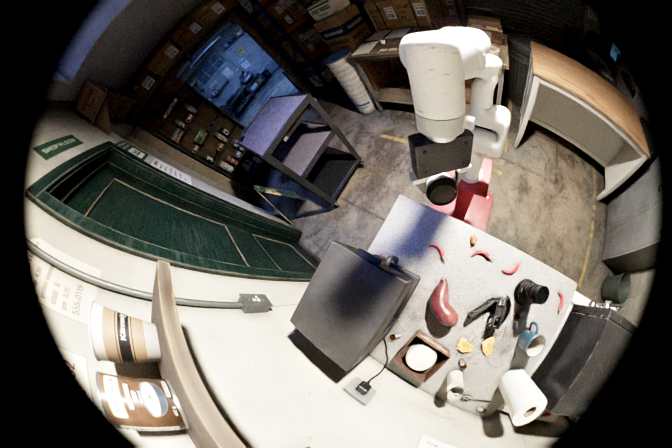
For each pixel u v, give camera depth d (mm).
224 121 2318
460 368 377
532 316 316
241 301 468
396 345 526
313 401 258
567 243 722
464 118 195
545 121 885
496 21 627
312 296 396
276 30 1857
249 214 1509
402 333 536
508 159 1247
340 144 2324
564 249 730
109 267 169
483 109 447
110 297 125
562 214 817
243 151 2671
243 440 85
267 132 1226
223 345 290
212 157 2404
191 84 3783
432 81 163
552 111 742
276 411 189
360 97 2019
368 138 2134
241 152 2713
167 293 139
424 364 407
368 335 306
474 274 496
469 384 325
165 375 86
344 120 2470
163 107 1486
